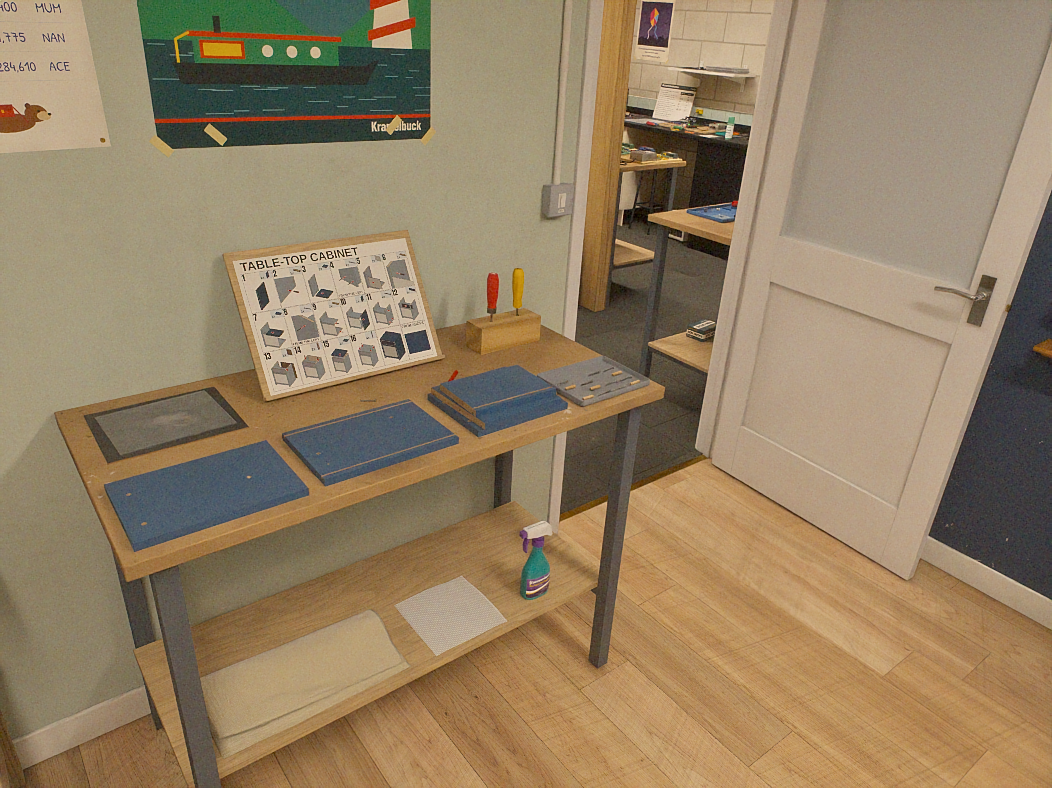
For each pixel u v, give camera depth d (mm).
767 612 2442
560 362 1910
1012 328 2328
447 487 2337
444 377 1796
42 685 1775
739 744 1985
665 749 1959
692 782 1878
